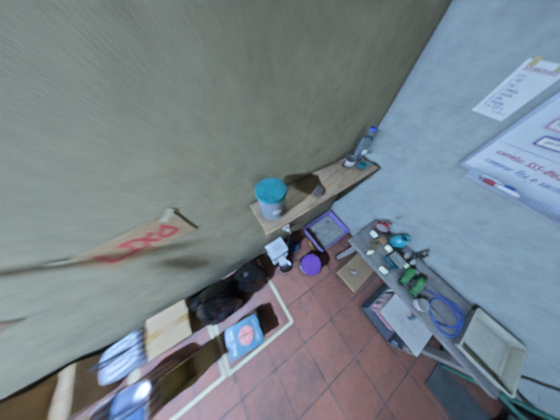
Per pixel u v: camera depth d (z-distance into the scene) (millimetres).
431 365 987
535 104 409
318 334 1104
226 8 217
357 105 578
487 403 878
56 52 168
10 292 346
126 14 176
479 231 653
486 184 525
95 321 673
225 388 942
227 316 994
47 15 150
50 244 321
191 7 199
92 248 388
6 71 159
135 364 833
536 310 601
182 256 686
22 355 551
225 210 612
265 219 634
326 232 1563
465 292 825
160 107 262
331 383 951
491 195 570
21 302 383
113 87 213
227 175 478
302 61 339
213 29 227
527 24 367
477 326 757
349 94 507
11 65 158
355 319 1153
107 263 453
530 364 703
